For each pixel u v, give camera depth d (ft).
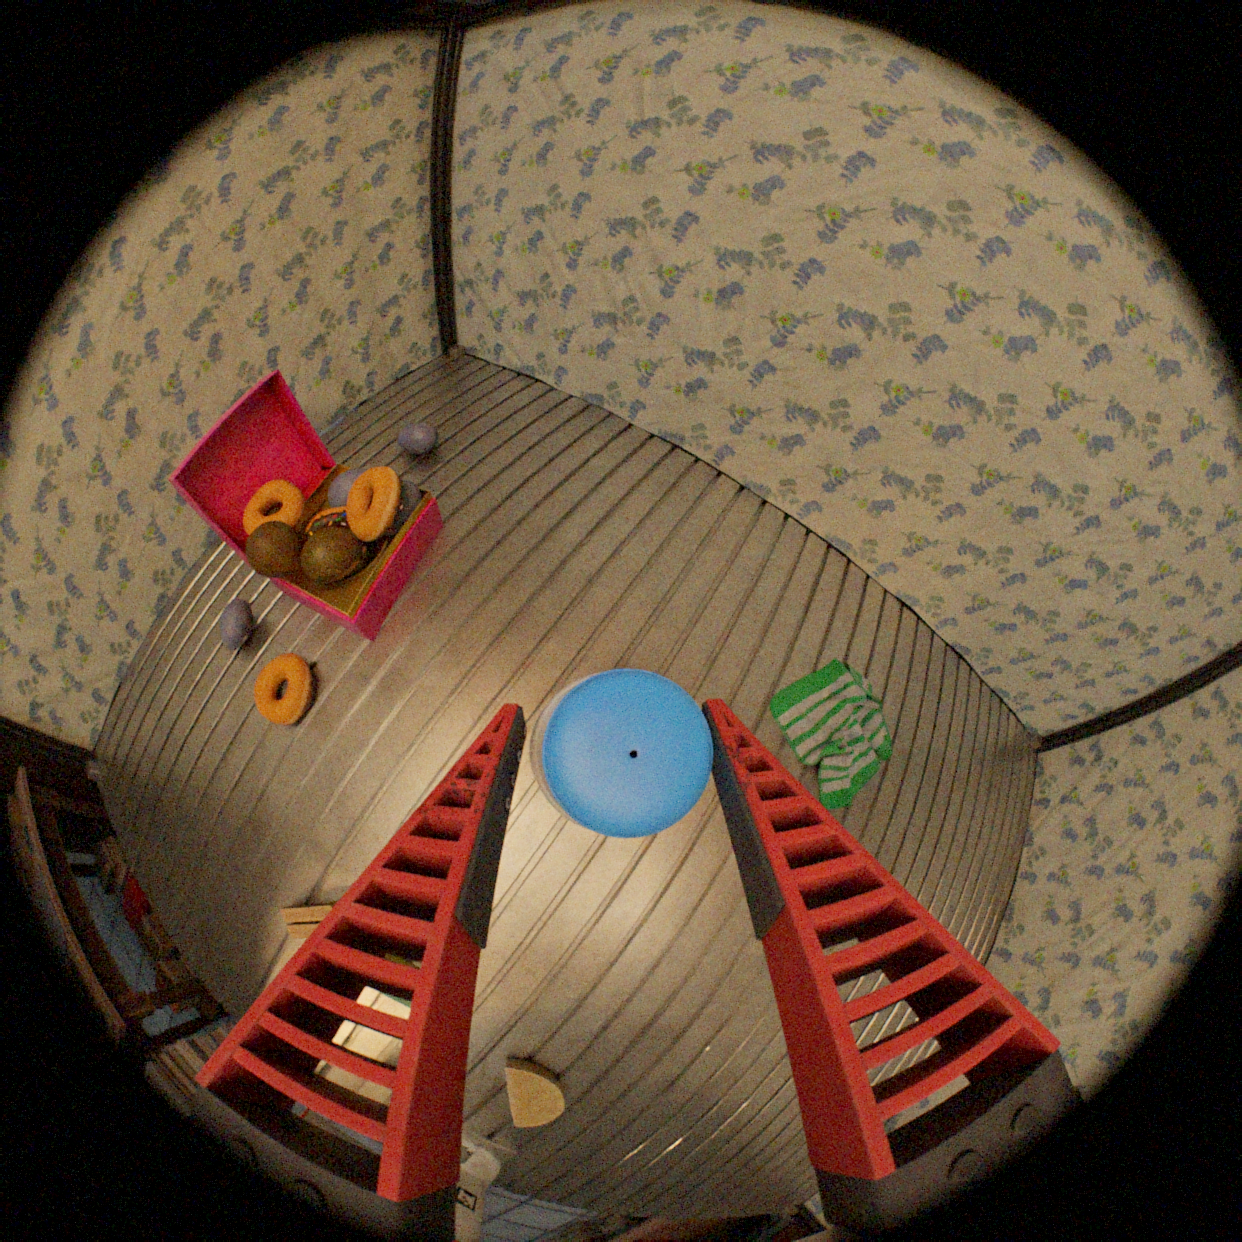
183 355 0.647
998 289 0.580
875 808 1.538
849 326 1.147
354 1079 0.557
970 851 1.488
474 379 2.270
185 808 0.893
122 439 0.537
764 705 1.707
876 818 1.518
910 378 1.165
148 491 0.844
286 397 1.117
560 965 1.124
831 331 1.213
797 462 1.873
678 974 1.135
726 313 1.417
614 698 0.274
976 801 1.634
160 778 0.882
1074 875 0.933
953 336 0.884
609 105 0.582
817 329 1.243
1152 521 0.542
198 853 0.831
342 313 1.414
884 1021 1.015
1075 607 1.180
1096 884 0.712
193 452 0.747
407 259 1.462
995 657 1.832
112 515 0.648
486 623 1.601
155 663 1.088
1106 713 1.233
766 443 1.891
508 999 0.989
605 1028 0.994
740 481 2.197
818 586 1.994
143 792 0.800
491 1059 0.826
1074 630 1.245
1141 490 0.538
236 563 1.449
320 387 1.658
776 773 0.236
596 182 1.014
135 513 0.807
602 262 1.436
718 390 1.798
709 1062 0.931
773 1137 0.639
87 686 0.639
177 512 1.108
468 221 1.374
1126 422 0.454
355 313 1.488
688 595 1.820
